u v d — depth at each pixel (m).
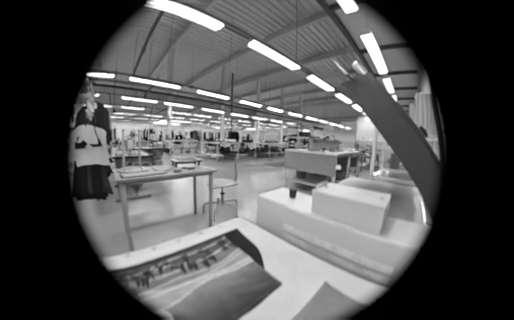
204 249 0.304
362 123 10.322
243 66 12.155
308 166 3.456
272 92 18.763
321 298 0.201
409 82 4.786
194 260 0.271
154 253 0.279
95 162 1.847
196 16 2.154
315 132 23.819
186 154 10.045
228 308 0.185
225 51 9.953
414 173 0.353
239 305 0.191
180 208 2.470
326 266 0.268
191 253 0.289
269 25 7.197
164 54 9.945
